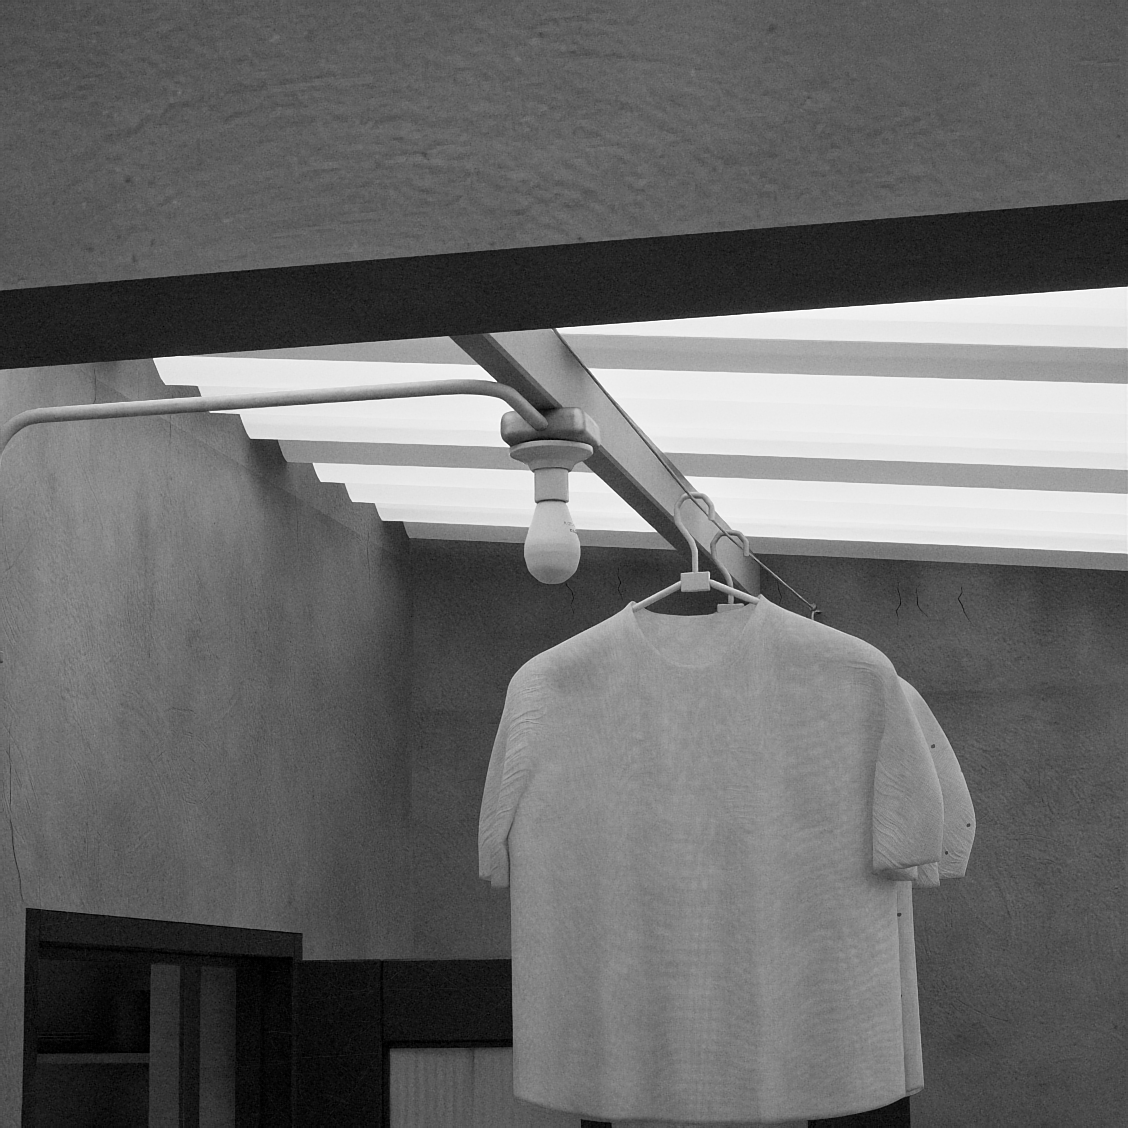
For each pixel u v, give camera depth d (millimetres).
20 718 2716
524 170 1268
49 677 2793
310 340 1426
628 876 2910
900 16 1237
